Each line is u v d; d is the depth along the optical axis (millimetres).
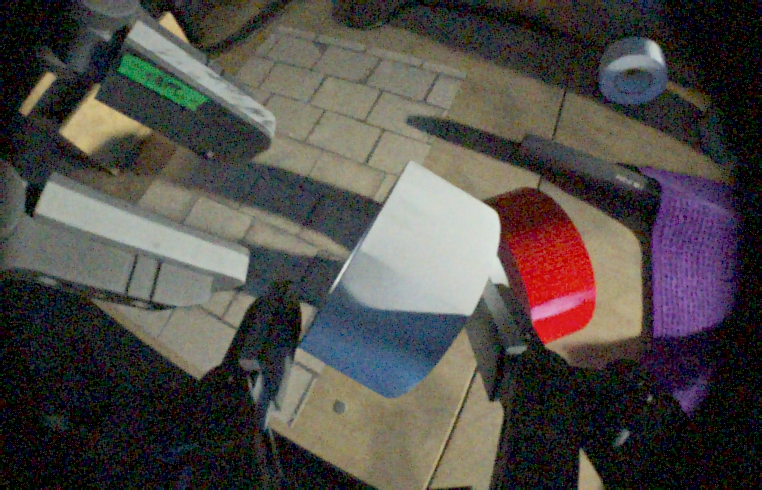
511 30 464
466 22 478
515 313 94
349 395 304
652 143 373
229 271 61
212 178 410
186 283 58
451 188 108
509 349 78
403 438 286
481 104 415
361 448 286
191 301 58
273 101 449
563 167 348
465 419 287
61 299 1351
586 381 71
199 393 72
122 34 57
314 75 460
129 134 424
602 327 303
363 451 285
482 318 92
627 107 396
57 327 1301
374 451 284
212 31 529
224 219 386
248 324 99
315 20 510
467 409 290
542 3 433
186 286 58
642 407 58
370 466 279
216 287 71
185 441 71
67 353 1252
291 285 111
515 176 373
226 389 72
